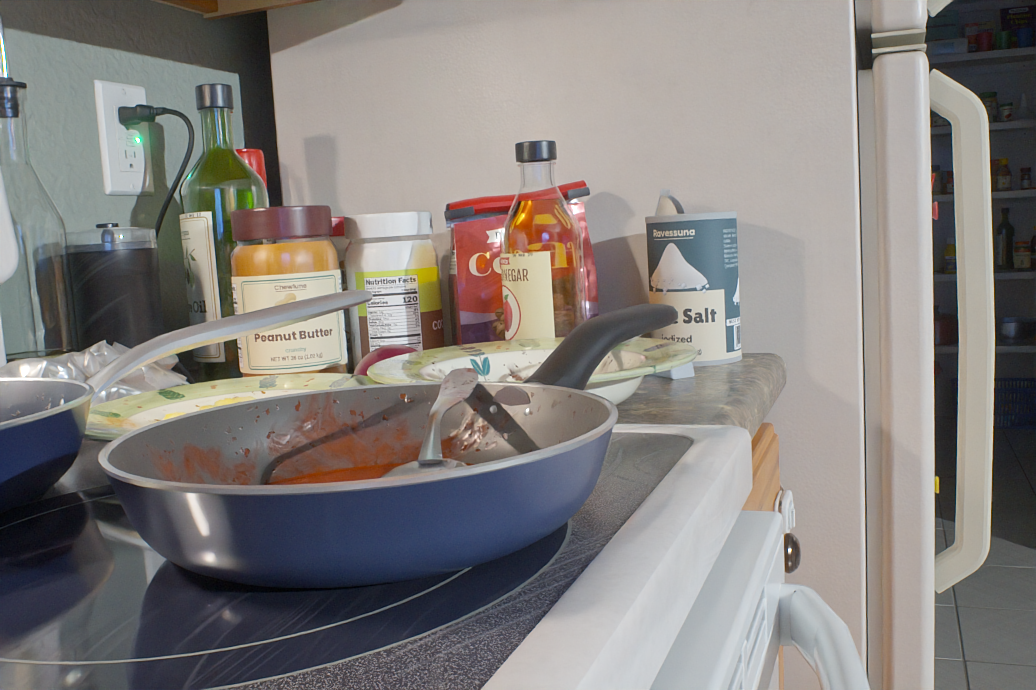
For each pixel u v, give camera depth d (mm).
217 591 340
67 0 914
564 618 295
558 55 995
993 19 4550
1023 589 2601
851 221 915
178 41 1061
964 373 922
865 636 965
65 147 912
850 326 928
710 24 937
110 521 438
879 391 938
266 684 264
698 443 518
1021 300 4672
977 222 899
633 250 994
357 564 315
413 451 494
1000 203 4630
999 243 4557
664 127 966
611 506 416
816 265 932
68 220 915
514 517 332
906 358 914
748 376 805
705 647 382
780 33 915
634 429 566
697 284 872
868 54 1065
